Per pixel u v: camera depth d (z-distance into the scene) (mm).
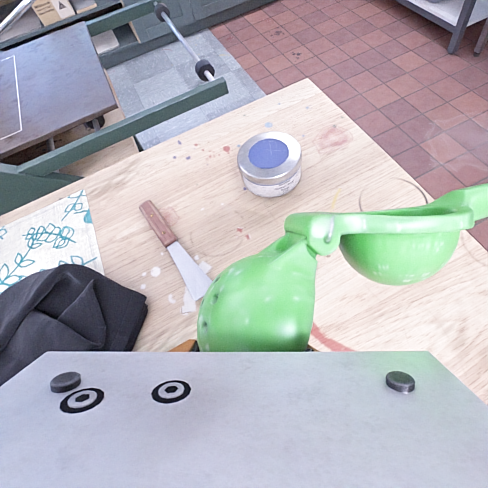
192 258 456
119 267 466
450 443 55
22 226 533
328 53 2060
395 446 55
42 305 446
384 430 59
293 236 140
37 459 53
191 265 442
